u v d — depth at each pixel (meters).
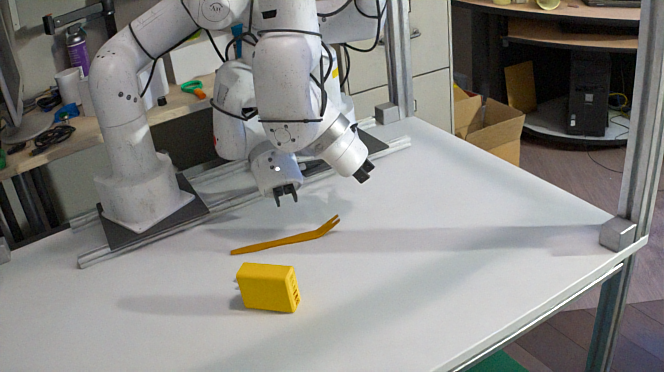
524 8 2.020
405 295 0.749
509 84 2.671
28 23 1.498
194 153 2.059
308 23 0.743
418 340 0.676
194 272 0.812
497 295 0.739
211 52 1.558
